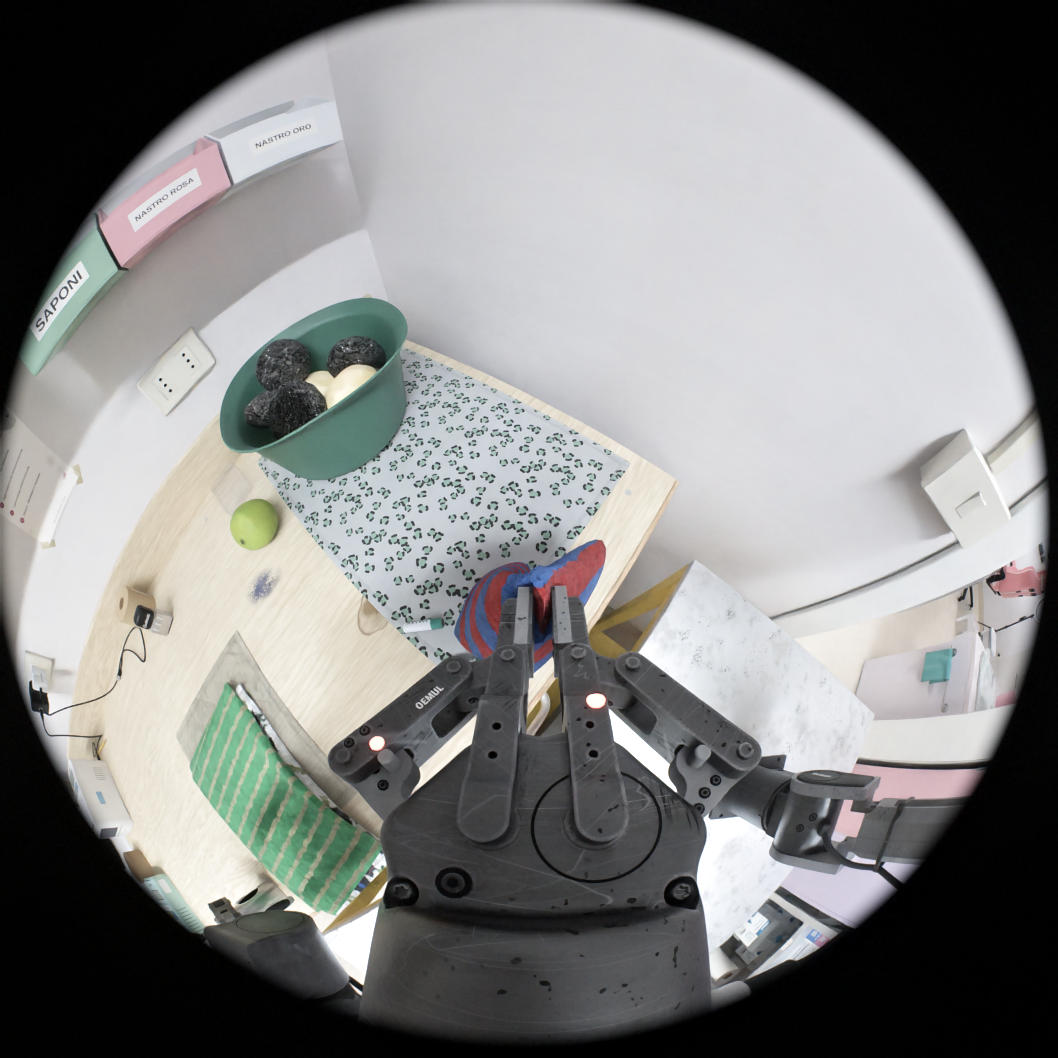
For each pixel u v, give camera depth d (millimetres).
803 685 275
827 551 311
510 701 84
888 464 179
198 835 147
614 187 178
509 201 240
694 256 195
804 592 393
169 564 341
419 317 510
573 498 374
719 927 122
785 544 366
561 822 54
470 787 58
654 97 80
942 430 106
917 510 167
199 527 370
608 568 339
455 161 212
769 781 184
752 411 277
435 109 147
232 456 409
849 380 169
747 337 222
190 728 233
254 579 335
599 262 257
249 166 102
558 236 254
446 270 379
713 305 222
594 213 212
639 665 95
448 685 95
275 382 339
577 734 72
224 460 397
